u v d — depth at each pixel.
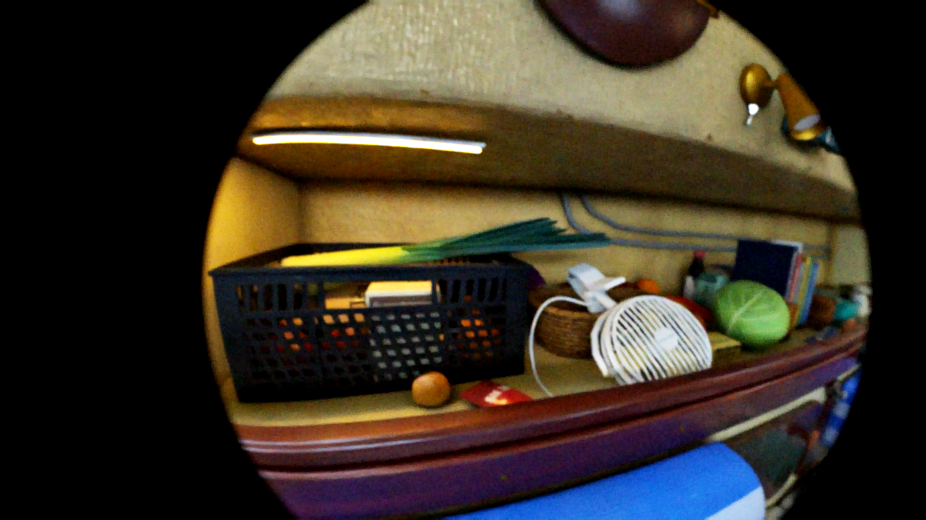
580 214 0.823
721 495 0.249
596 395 0.269
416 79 0.251
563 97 0.299
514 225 0.570
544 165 0.532
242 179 0.370
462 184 0.720
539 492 0.266
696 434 0.302
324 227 0.631
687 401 0.293
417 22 0.231
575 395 0.267
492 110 0.296
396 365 0.360
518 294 0.393
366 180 0.645
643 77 0.313
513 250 0.457
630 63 0.291
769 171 0.471
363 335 0.329
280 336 0.294
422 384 0.328
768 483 0.434
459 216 0.731
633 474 0.271
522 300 0.397
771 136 0.394
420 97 0.263
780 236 1.051
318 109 0.261
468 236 0.534
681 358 0.364
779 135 0.398
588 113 0.315
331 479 0.180
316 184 0.608
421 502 0.207
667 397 0.280
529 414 0.237
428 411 0.328
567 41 0.277
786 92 0.296
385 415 0.313
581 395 0.268
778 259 0.636
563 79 0.291
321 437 0.187
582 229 0.815
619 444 0.262
